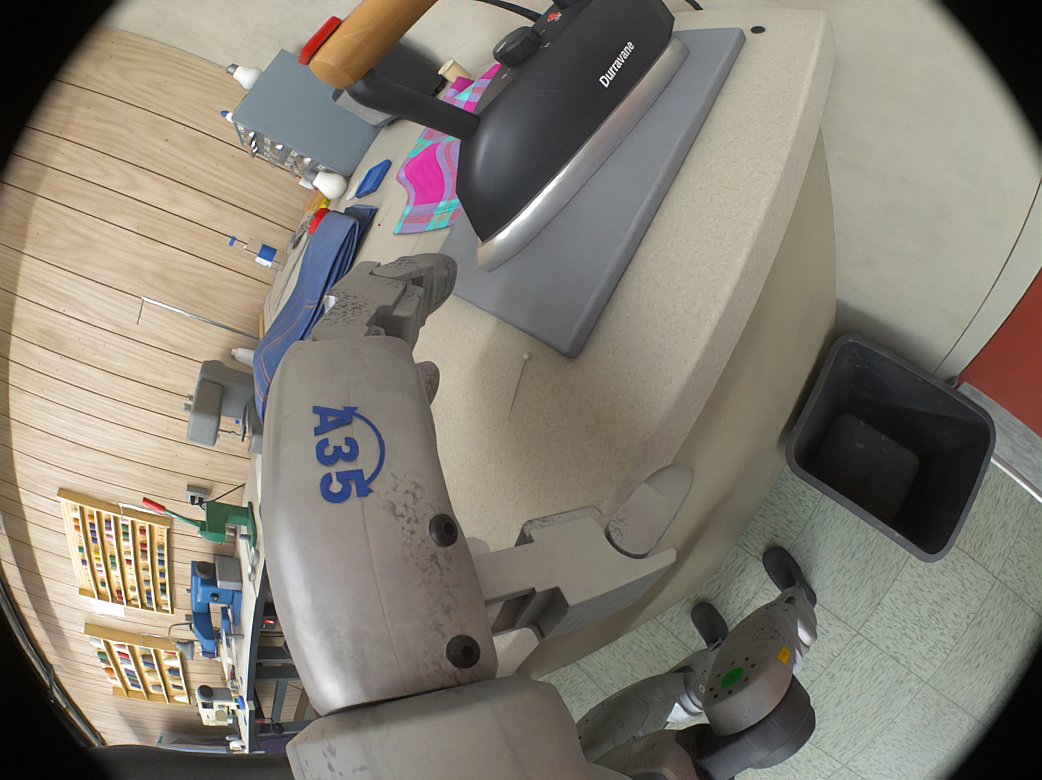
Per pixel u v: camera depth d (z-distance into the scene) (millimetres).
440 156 316
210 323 968
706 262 159
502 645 178
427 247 337
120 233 669
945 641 369
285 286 862
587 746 320
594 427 178
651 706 422
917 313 382
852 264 430
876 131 200
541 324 199
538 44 162
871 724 412
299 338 470
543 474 190
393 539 57
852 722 453
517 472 201
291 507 52
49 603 597
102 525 875
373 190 523
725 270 152
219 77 646
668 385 159
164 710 1256
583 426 182
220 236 939
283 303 805
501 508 202
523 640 186
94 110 365
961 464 356
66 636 663
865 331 564
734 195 154
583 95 173
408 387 77
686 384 158
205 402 819
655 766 203
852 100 191
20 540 482
